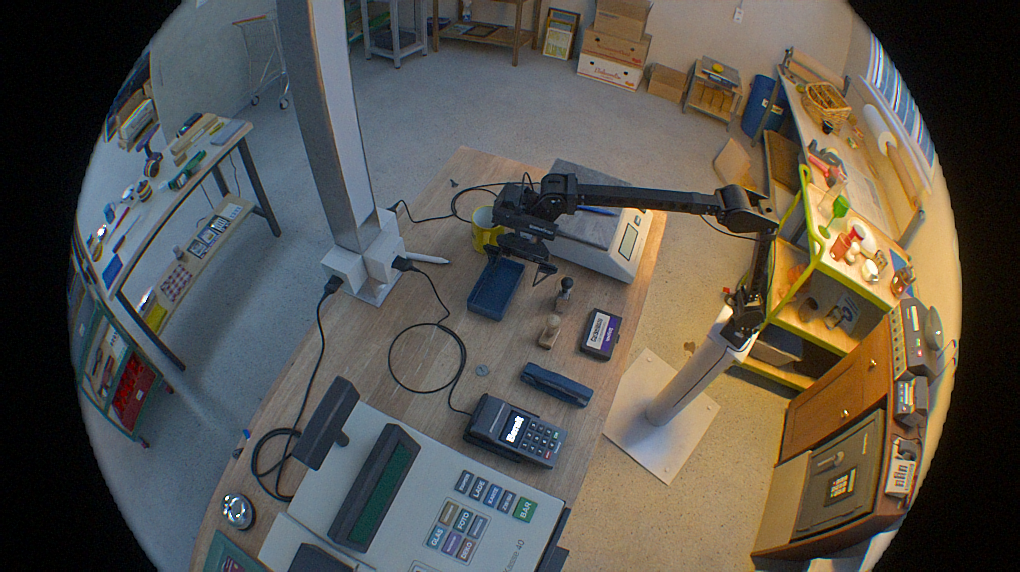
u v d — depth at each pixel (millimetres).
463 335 972
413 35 3374
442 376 915
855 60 2024
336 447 631
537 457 792
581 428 870
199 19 1880
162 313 1684
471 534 599
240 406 1710
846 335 1527
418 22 3967
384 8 3904
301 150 2728
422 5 3104
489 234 1023
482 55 3613
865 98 1970
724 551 1482
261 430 803
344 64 561
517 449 794
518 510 636
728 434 1801
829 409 1393
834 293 1656
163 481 1391
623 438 1772
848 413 1215
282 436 803
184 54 1997
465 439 829
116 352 1277
